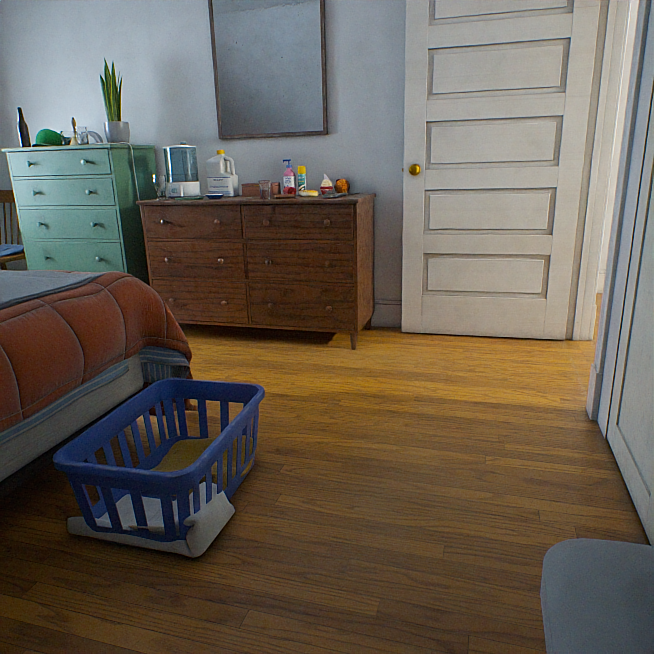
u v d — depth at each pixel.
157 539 1.468
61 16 3.492
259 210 2.947
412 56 2.854
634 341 1.736
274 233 2.959
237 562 1.439
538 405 2.294
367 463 1.893
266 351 3.056
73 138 3.248
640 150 1.752
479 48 2.776
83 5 3.429
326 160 3.270
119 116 3.368
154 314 2.011
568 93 2.724
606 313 2.029
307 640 1.198
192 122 3.443
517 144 2.852
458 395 2.414
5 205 4.039
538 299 3.044
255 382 2.626
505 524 1.557
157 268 3.233
